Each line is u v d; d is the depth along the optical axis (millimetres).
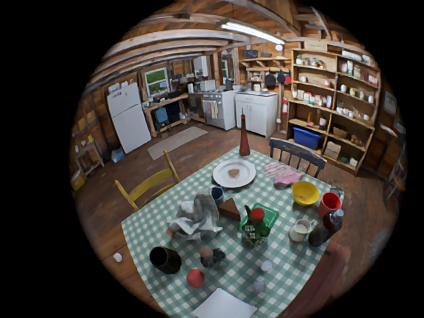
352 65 1102
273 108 2495
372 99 1019
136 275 298
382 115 1156
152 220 565
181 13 645
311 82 1710
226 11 858
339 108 1535
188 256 434
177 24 957
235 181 777
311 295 378
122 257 348
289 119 2226
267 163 871
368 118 1343
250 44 2114
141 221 550
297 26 1208
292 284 312
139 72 2609
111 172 2134
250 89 2605
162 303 222
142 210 610
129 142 2618
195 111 3968
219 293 294
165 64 3011
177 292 289
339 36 969
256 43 2014
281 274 357
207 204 551
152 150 2709
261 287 275
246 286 333
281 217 570
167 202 668
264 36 1208
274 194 685
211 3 611
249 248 466
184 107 4412
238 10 847
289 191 690
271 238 493
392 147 1163
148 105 3062
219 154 2377
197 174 849
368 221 982
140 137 2823
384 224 812
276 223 549
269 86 2615
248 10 847
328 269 488
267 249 454
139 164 2304
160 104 3033
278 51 1986
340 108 1546
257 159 938
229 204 574
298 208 597
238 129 3171
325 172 1816
